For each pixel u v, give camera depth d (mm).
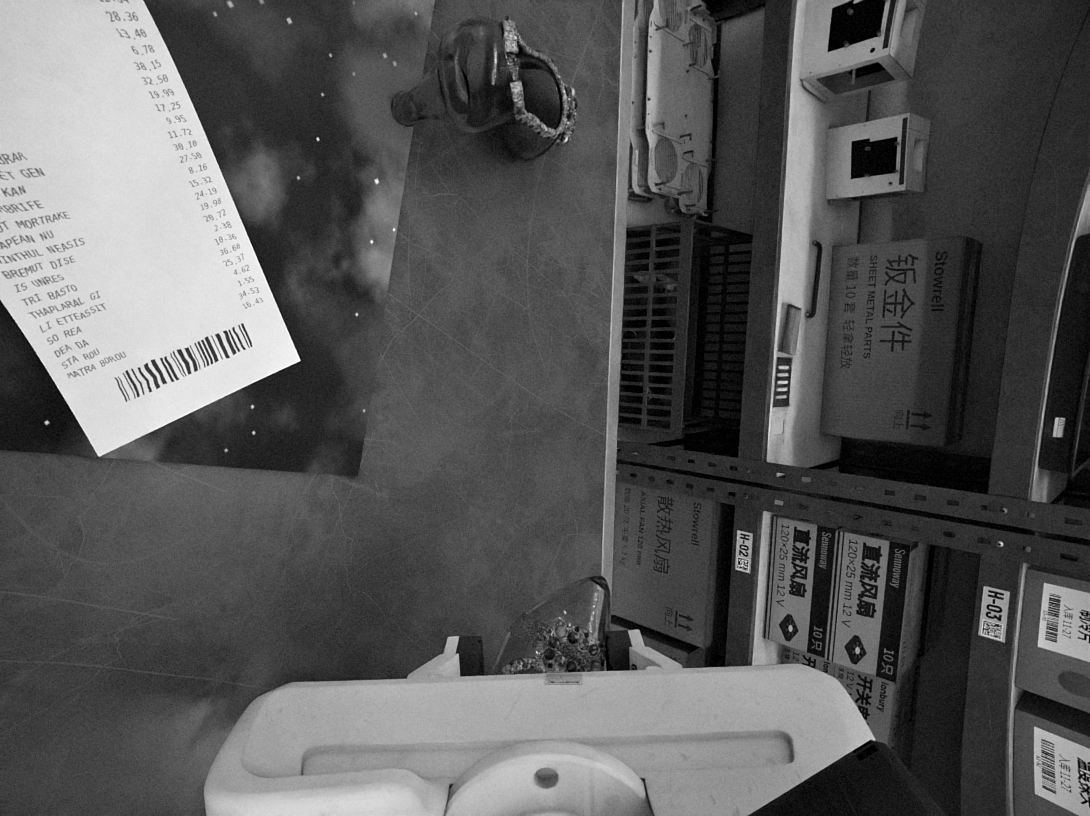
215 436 242
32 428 202
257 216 244
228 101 232
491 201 324
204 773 254
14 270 195
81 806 227
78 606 218
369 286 280
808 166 1347
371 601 300
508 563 361
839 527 1313
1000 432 1056
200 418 237
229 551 252
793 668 229
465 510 334
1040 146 1004
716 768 182
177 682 243
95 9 204
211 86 227
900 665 1251
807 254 1387
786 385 1380
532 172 342
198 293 232
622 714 209
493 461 344
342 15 258
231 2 229
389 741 201
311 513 274
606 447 412
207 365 236
